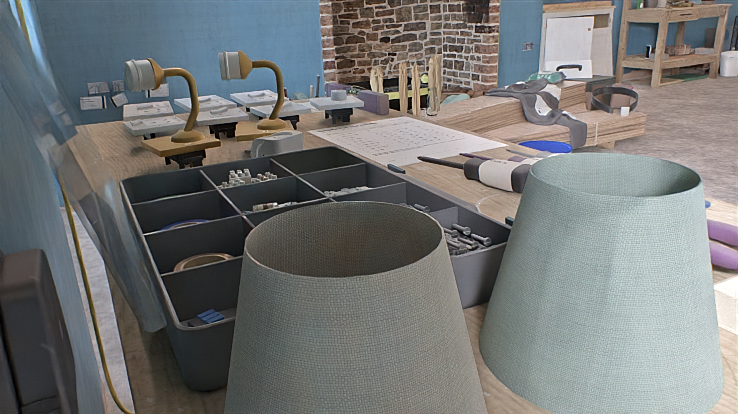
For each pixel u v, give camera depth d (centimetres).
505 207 62.8
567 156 37.4
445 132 97.9
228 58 83.7
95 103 416.9
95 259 252.3
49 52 401.2
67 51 405.9
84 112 421.6
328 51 490.2
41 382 13.9
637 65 624.2
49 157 300.5
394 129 101.9
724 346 37.2
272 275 22.9
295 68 484.1
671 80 631.0
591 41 588.8
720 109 491.8
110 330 195.9
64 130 393.7
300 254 31.2
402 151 87.1
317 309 22.2
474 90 580.3
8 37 100.4
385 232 30.9
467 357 26.1
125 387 166.1
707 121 451.8
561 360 31.5
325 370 22.5
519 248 33.7
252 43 462.0
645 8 622.8
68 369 15.8
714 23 709.0
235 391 25.6
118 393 163.7
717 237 51.7
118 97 421.4
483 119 357.1
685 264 29.9
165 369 37.4
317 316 22.3
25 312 13.8
